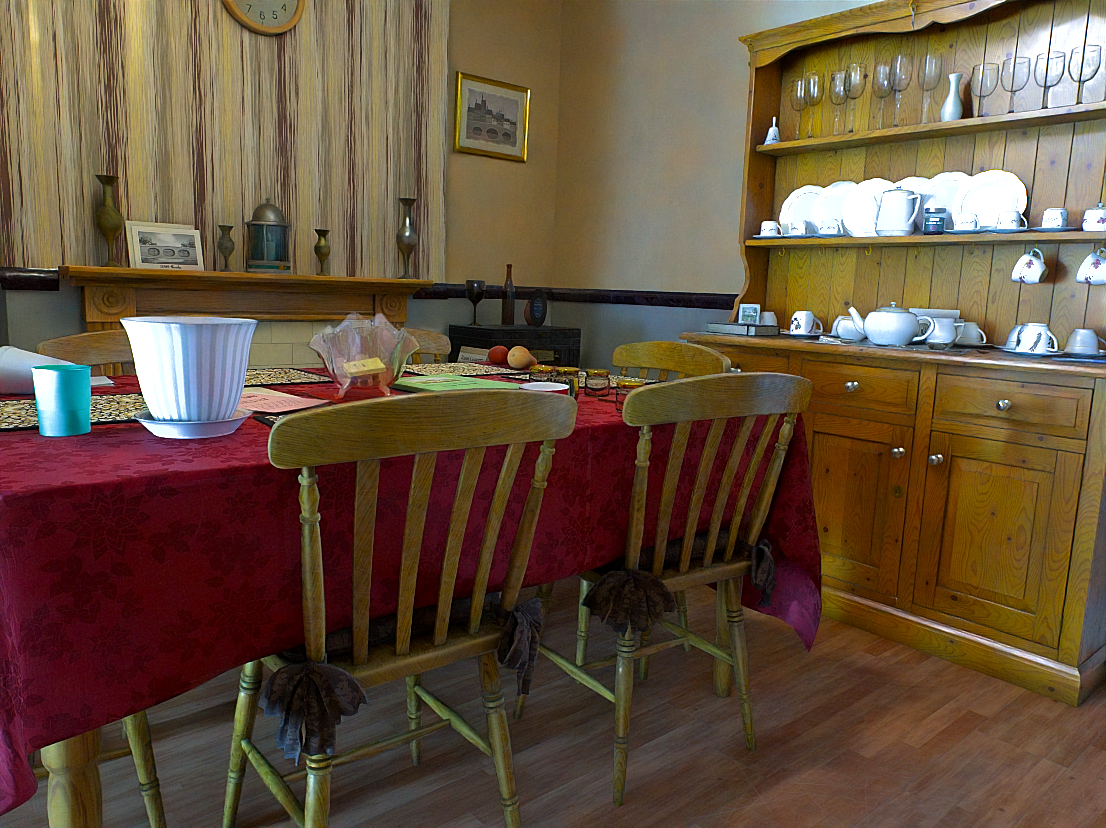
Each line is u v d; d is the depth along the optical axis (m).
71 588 0.939
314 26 2.773
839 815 1.559
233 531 1.044
